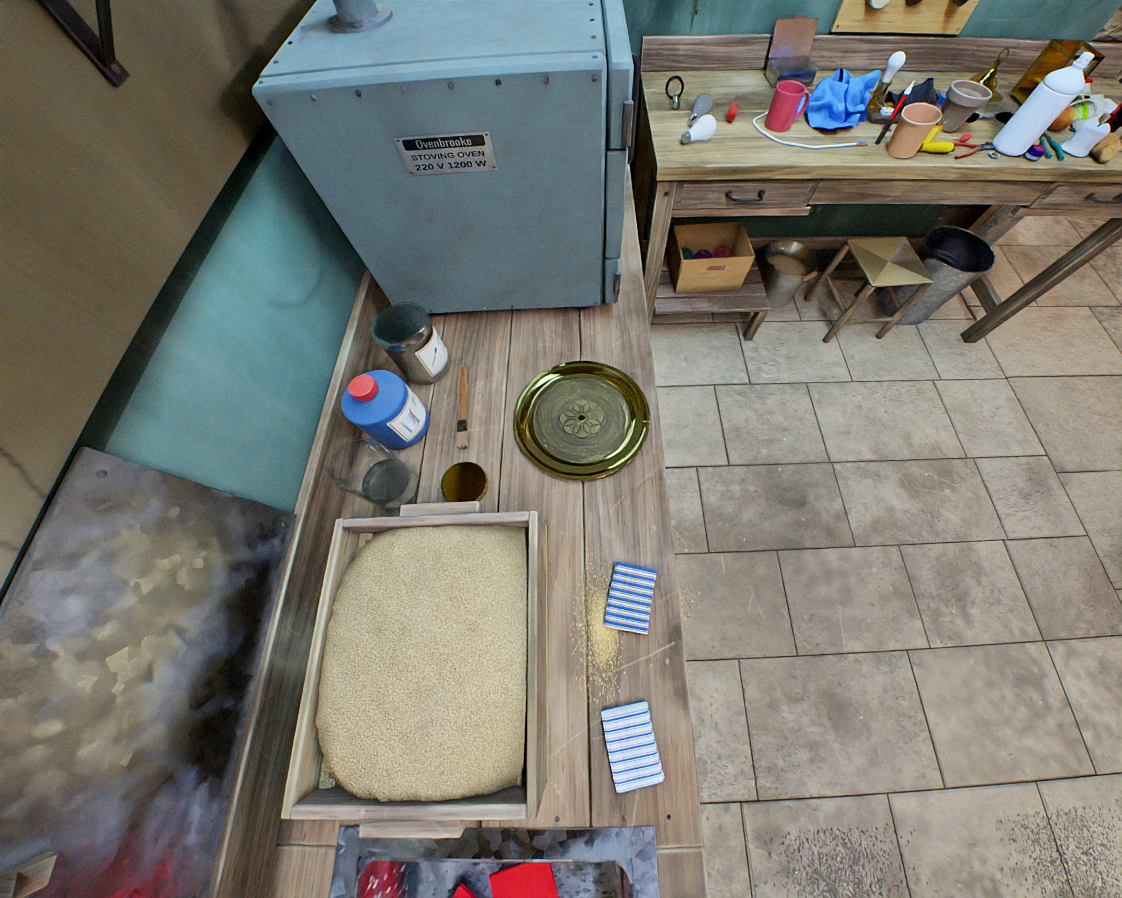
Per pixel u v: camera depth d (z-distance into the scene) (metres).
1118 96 1.173
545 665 0.533
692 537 1.469
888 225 1.819
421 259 0.658
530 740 0.428
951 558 1.409
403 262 0.662
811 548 1.444
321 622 0.482
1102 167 1.011
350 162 0.503
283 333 0.555
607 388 0.738
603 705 0.533
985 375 1.730
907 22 1.117
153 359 0.377
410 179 0.529
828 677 1.266
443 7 0.496
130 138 0.352
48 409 0.294
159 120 0.378
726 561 1.429
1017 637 1.293
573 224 0.606
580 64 0.418
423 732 0.429
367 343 0.745
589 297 0.756
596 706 0.532
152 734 0.351
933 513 1.479
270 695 0.483
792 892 1.046
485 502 0.656
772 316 1.891
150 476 0.364
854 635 1.315
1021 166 1.012
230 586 0.447
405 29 0.470
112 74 0.328
